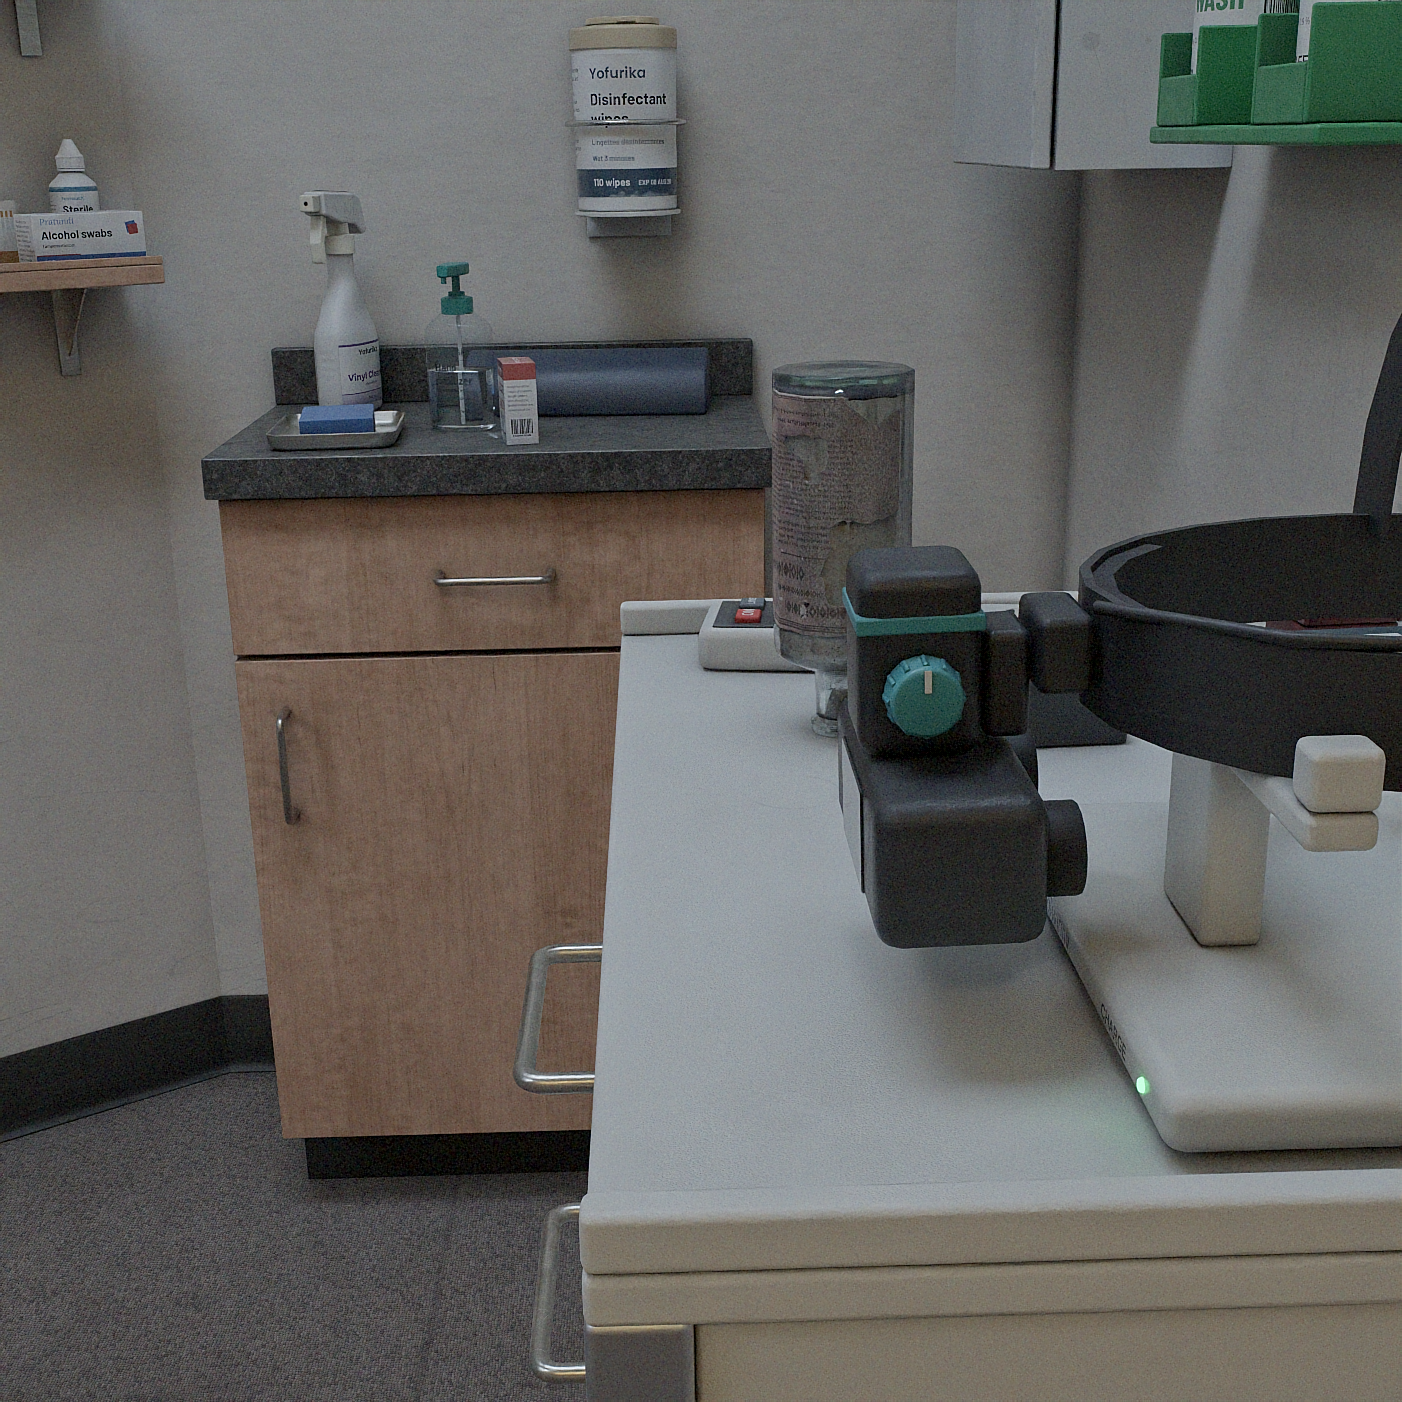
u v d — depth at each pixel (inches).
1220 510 56.82
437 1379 64.10
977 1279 15.50
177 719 80.13
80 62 71.11
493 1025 70.82
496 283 74.94
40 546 74.85
